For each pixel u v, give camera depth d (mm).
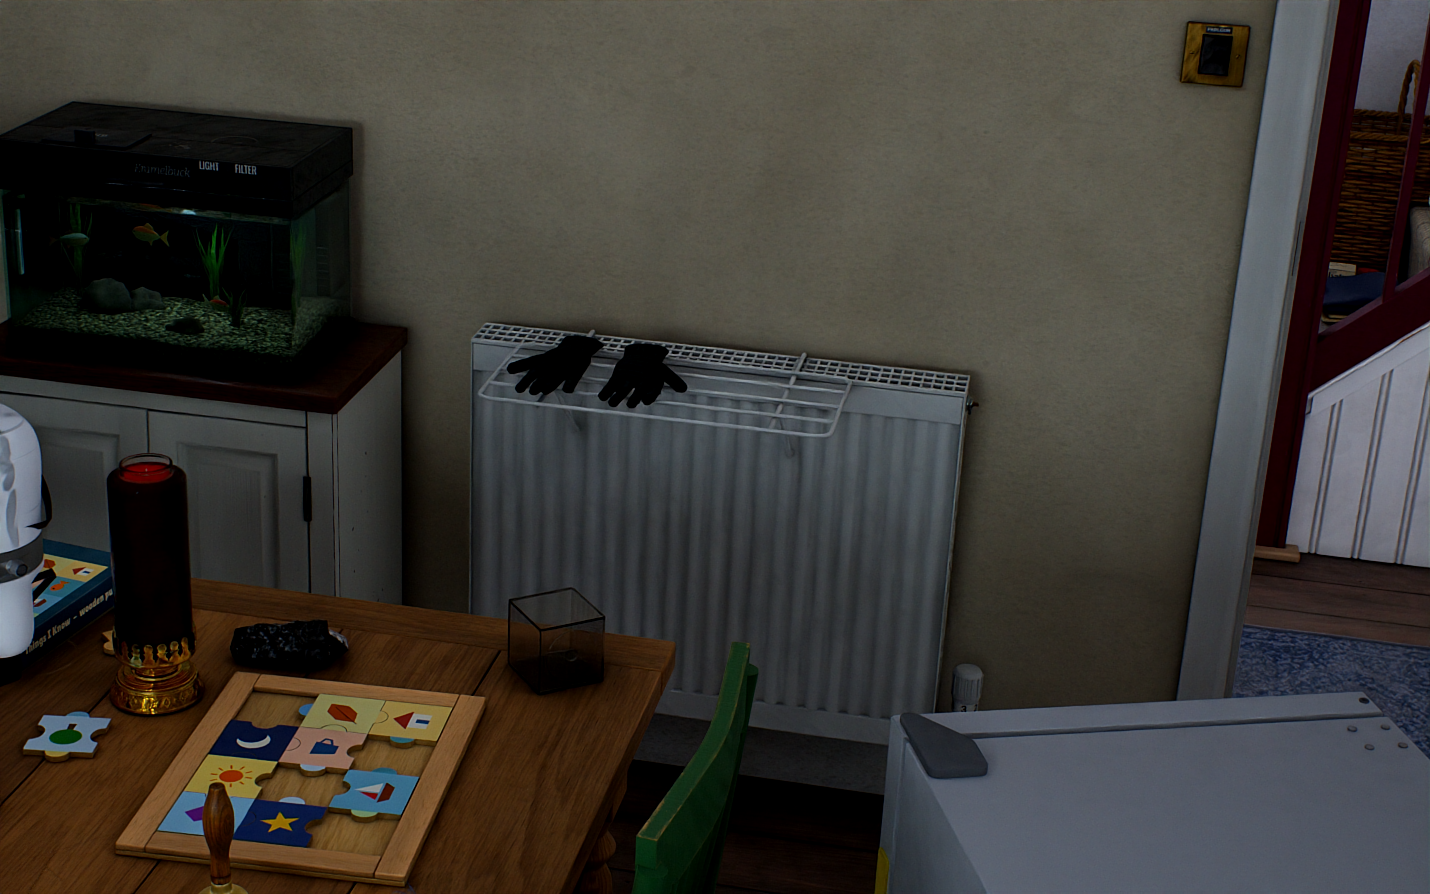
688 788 1858
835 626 3349
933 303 3263
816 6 3140
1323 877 1810
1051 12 3076
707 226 3291
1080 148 3136
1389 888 1799
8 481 1349
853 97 3176
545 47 3243
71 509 3300
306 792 2057
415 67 3295
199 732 2139
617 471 3330
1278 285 3135
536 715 2225
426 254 3400
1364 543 4500
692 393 3258
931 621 3313
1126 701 3431
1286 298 3153
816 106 3192
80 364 3205
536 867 1965
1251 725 2049
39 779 2068
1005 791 1917
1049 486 3329
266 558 3264
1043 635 3420
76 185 3122
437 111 3313
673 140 3254
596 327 3386
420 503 3559
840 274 3276
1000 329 3256
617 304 3366
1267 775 1963
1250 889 1788
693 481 3310
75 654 2303
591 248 3341
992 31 3102
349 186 3386
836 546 3306
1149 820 1882
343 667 2302
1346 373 4365
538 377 3097
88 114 3281
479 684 2286
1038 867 1805
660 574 3383
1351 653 4102
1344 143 4198
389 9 3270
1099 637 3402
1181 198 3132
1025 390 3282
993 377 3285
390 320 3453
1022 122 3139
